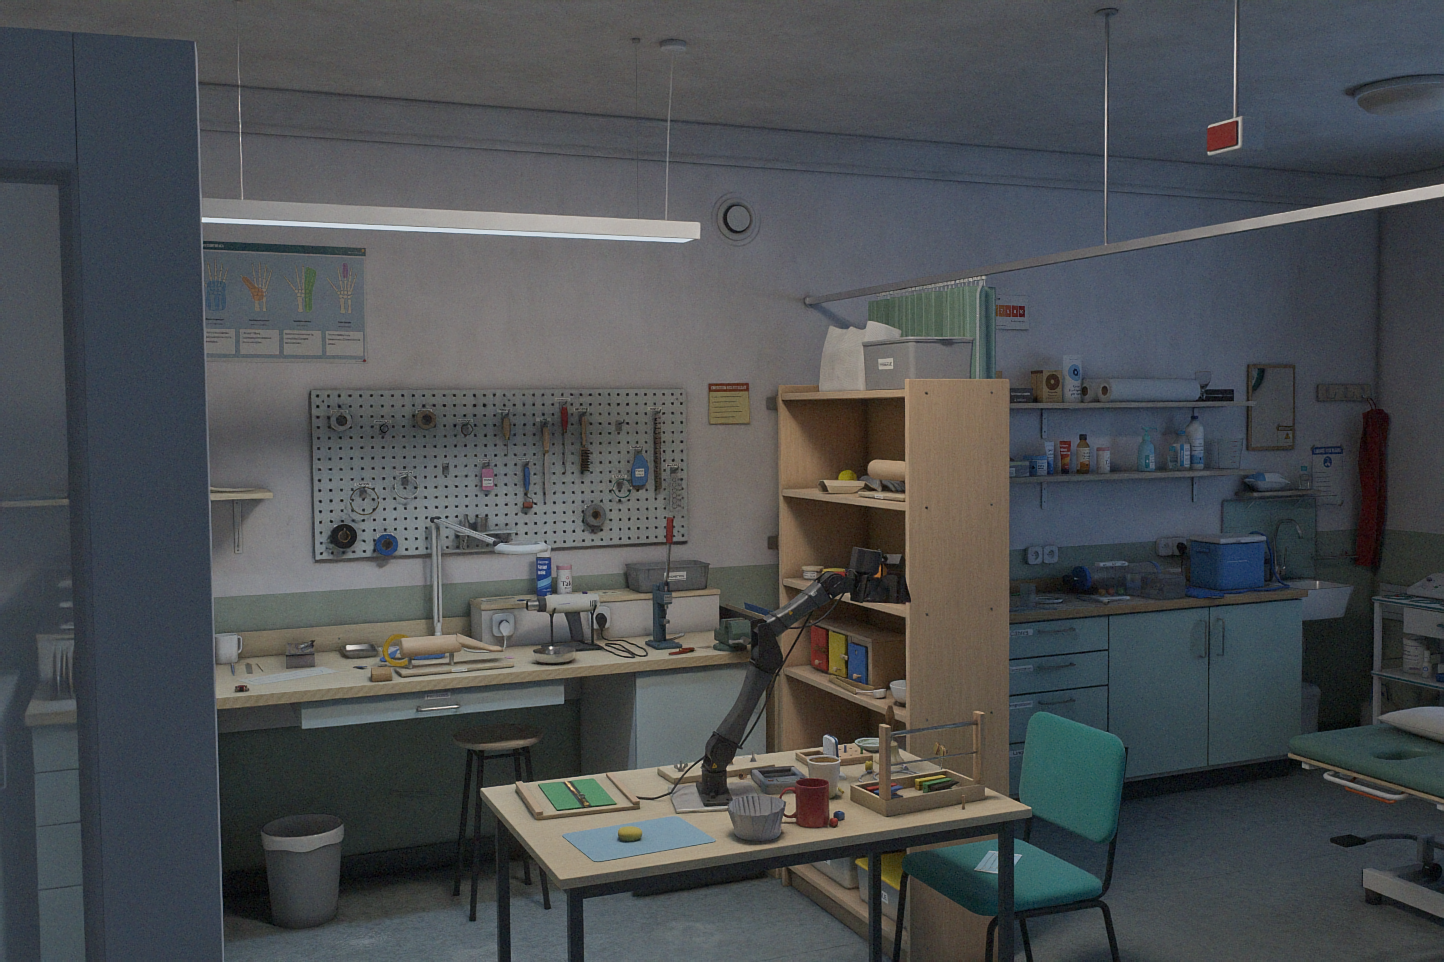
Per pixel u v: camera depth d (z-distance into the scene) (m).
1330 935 4.350
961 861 3.737
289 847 4.449
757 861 3.043
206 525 1.284
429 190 4.972
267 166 4.747
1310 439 6.738
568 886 2.832
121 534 1.260
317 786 4.907
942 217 5.842
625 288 5.288
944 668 4.036
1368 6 3.803
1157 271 6.314
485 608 4.895
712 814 3.264
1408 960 4.149
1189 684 5.878
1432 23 3.980
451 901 4.731
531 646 4.940
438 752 5.076
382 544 4.938
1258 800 5.841
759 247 5.506
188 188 1.266
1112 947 3.600
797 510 4.799
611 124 5.149
